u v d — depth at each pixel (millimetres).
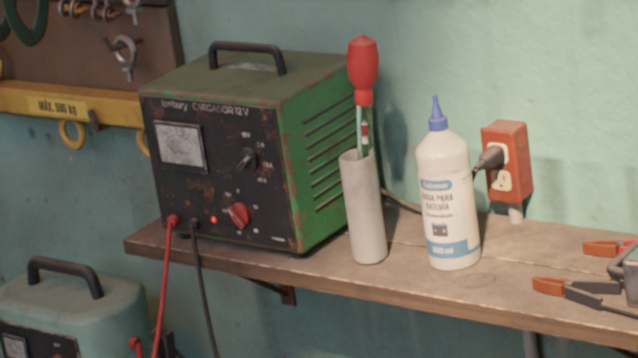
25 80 2974
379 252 2319
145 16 2717
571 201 2332
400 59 2439
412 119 2465
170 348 2556
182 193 2467
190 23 2692
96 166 2971
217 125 2368
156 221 2620
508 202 2348
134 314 2781
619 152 2252
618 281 2104
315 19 2518
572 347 2422
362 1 2447
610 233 2291
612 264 2104
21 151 3096
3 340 2870
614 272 2091
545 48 2270
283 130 2297
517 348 2489
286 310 2785
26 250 3194
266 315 2821
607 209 2297
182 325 2973
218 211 2430
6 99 2942
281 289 2743
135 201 2936
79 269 2794
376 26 2446
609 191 2285
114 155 2929
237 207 2389
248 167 2345
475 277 2231
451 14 2351
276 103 2287
